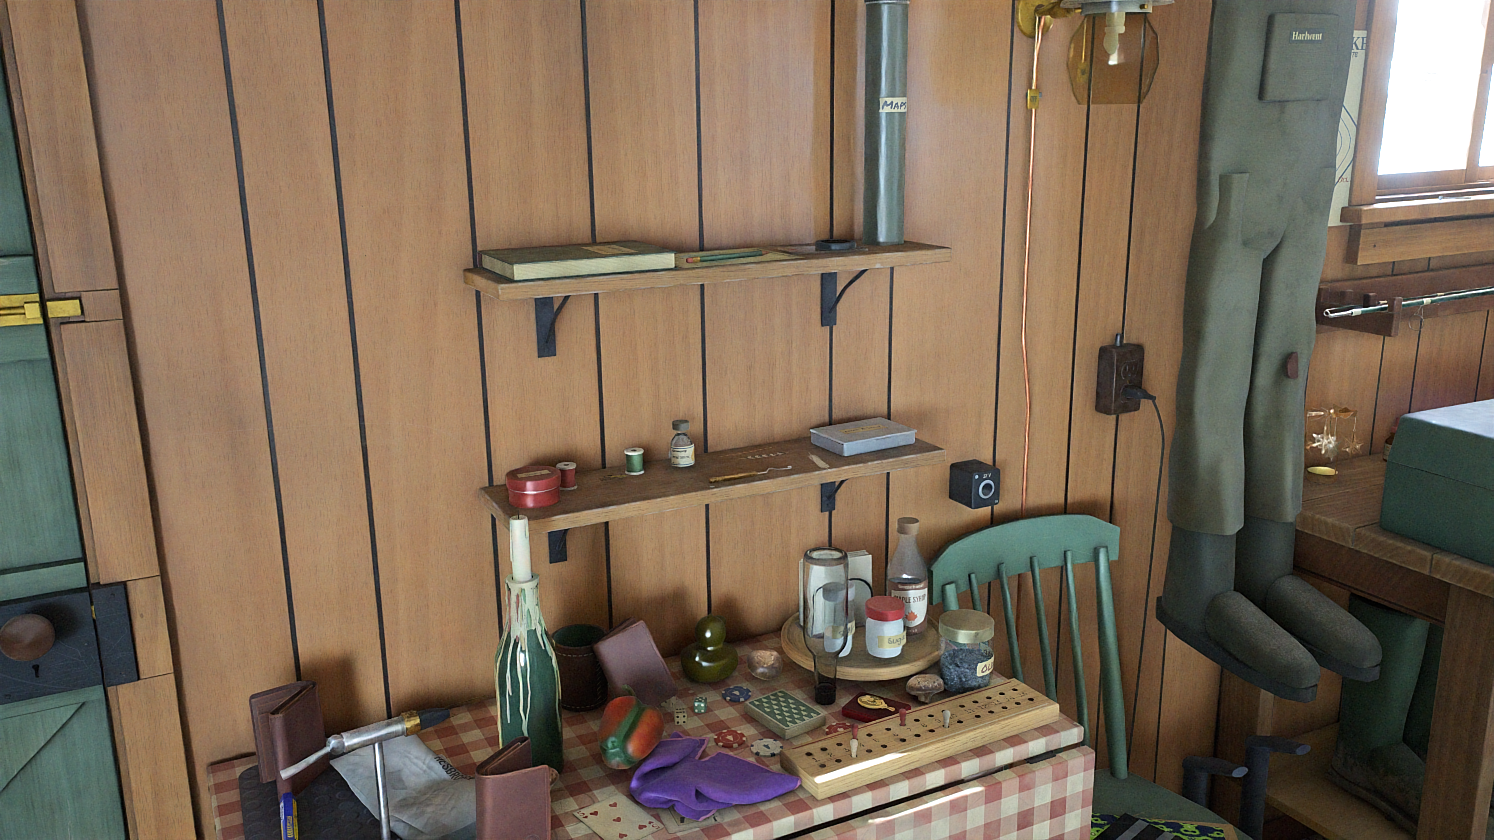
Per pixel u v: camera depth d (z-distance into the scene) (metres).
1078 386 1.990
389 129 1.409
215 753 1.475
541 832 1.274
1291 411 1.935
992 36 1.763
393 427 1.487
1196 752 2.334
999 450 1.942
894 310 1.790
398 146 1.418
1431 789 1.949
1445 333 2.401
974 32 1.748
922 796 1.515
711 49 1.569
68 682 1.365
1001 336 1.893
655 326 1.618
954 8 1.723
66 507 1.358
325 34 1.357
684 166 1.587
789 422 1.748
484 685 1.618
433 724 1.207
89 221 1.278
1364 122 2.141
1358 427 2.343
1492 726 1.859
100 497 1.340
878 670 1.606
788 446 1.717
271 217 1.372
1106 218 1.938
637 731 1.412
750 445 1.727
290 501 1.450
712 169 1.606
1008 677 2.062
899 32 1.590
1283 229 1.838
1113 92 1.889
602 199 1.546
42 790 1.412
